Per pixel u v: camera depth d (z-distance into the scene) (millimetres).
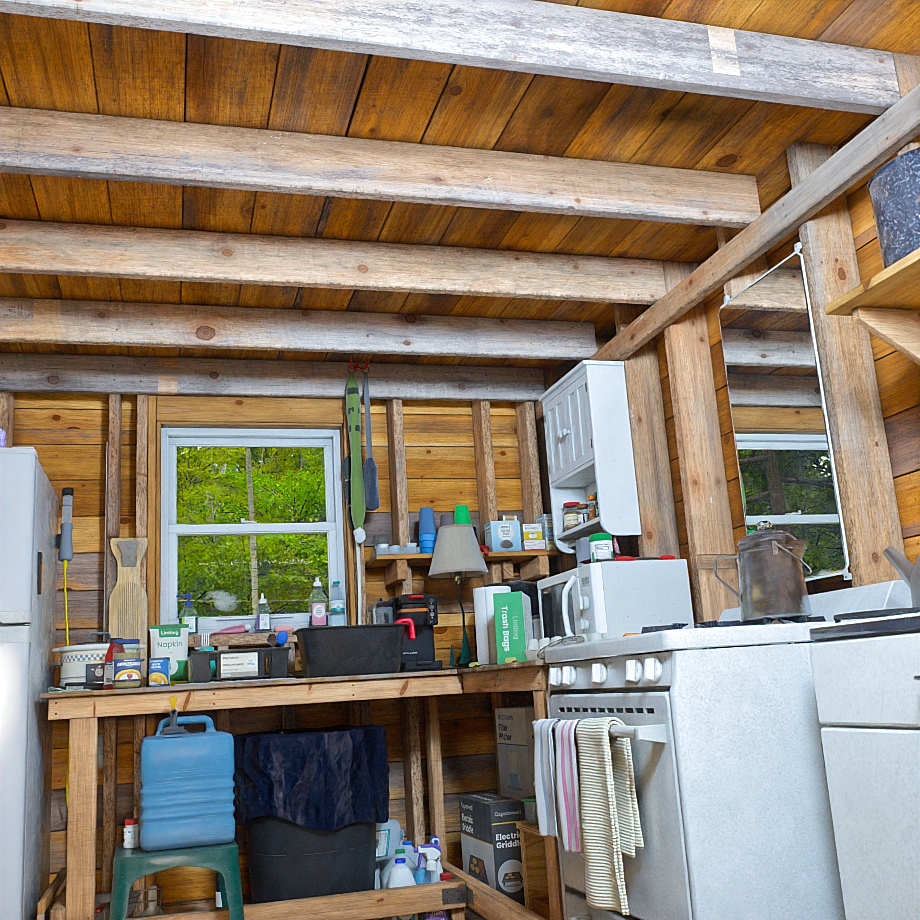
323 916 3222
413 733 4153
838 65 2335
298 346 3735
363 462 4524
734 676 2109
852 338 2681
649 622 3204
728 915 1982
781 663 2146
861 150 2443
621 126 2661
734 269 3028
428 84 2420
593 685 2477
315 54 2277
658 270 3520
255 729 4127
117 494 4050
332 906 3237
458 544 4031
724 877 1999
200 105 2445
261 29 1941
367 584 4398
